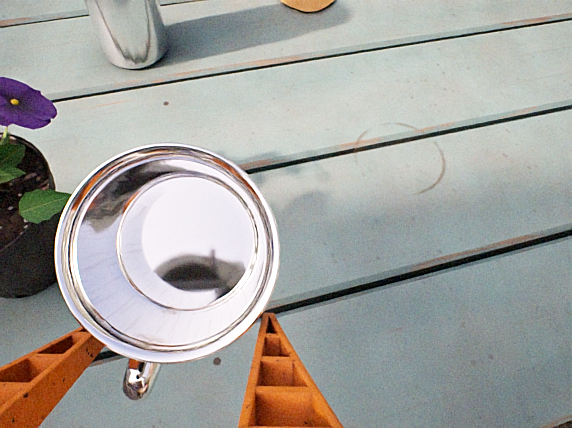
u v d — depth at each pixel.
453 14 0.596
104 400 0.327
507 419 0.332
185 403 0.329
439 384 0.344
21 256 0.308
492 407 0.336
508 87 0.524
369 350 0.355
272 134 0.470
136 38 0.474
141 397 0.142
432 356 0.355
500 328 0.369
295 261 0.394
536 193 0.444
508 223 0.424
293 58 0.539
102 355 0.358
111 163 0.133
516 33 0.580
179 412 0.325
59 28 0.547
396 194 0.436
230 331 0.138
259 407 0.107
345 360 0.350
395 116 0.492
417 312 0.374
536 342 0.364
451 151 0.468
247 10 0.581
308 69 0.526
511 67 0.544
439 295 0.382
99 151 0.449
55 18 0.564
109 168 0.133
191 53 0.532
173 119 0.476
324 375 0.344
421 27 0.578
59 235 0.131
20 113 0.265
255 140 0.465
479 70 0.538
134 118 0.474
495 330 0.368
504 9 0.607
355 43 0.555
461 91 0.517
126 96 0.490
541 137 0.485
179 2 0.592
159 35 0.496
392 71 0.530
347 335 0.361
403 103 0.503
